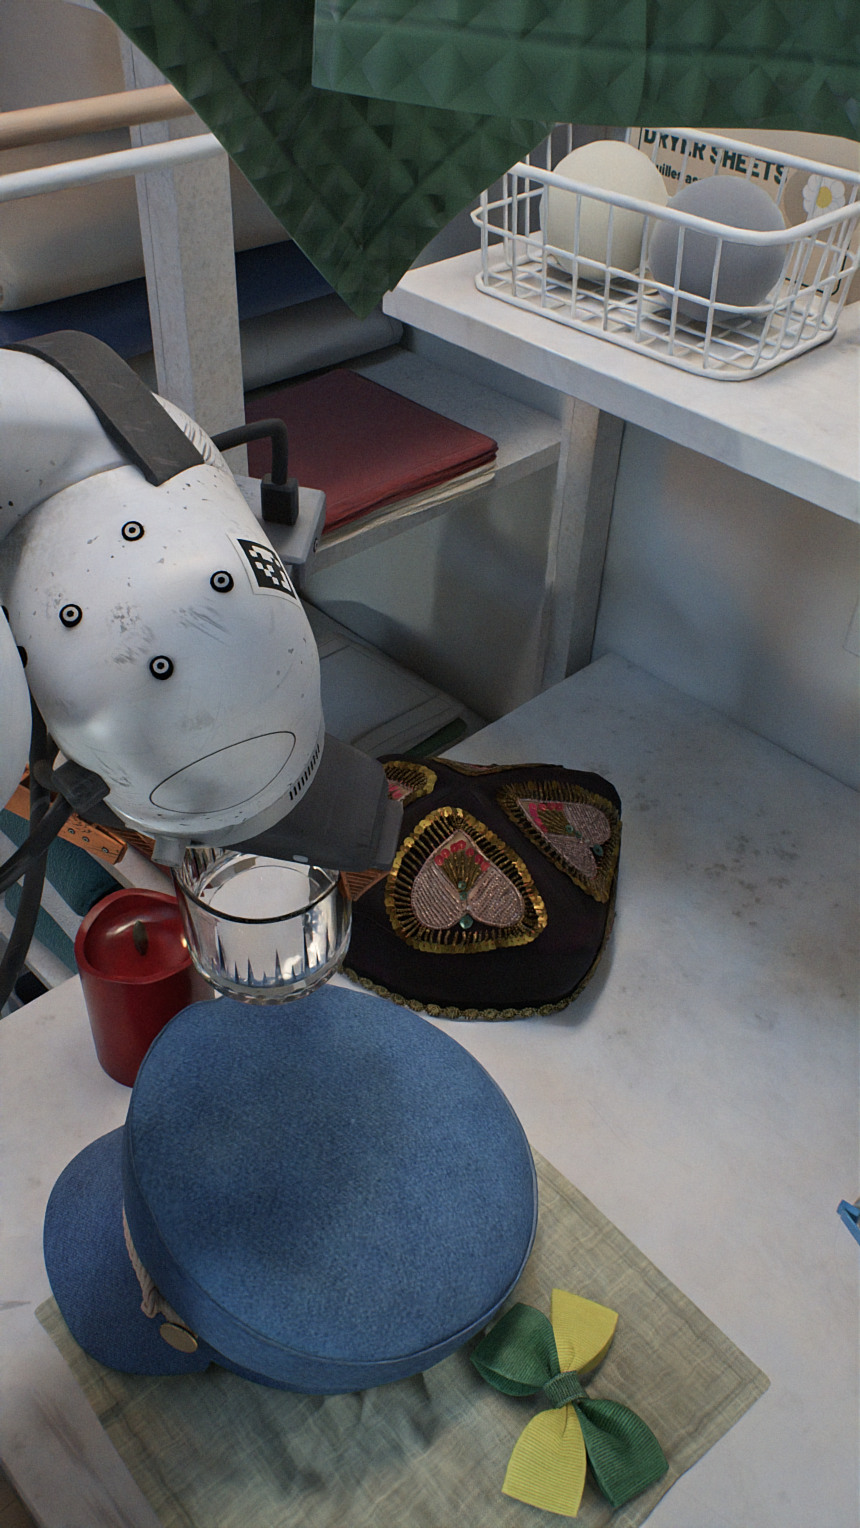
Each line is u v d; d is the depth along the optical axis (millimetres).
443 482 926
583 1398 613
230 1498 590
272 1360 560
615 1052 792
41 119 478
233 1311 552
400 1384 633
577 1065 784
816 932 875
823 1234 704
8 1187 708
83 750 321
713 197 621
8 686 278
